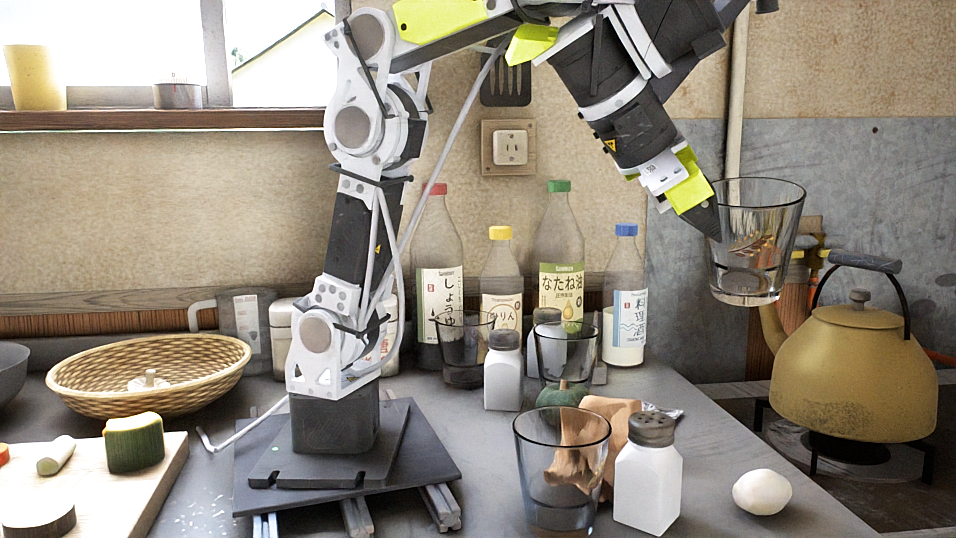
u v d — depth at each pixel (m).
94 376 0.896
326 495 0.606
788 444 0.847
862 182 1.147
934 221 1.180
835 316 0.794
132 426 0.652
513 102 0.996
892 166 1.149
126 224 1.007
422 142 0.614
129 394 0.752
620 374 0.977
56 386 0.773
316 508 0.634
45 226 0.993
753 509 0.599
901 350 0.756
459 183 1.061
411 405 0.806
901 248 1.181
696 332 1.161
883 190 1.155
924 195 1.167
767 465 0.706
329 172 1.031
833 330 0.784
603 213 1.101
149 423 0.659
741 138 1.104
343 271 0.625
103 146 0.982
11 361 0.894
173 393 0.775
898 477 0.760
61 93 0.928
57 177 0.982
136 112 0.905
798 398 0.792
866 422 0.746
